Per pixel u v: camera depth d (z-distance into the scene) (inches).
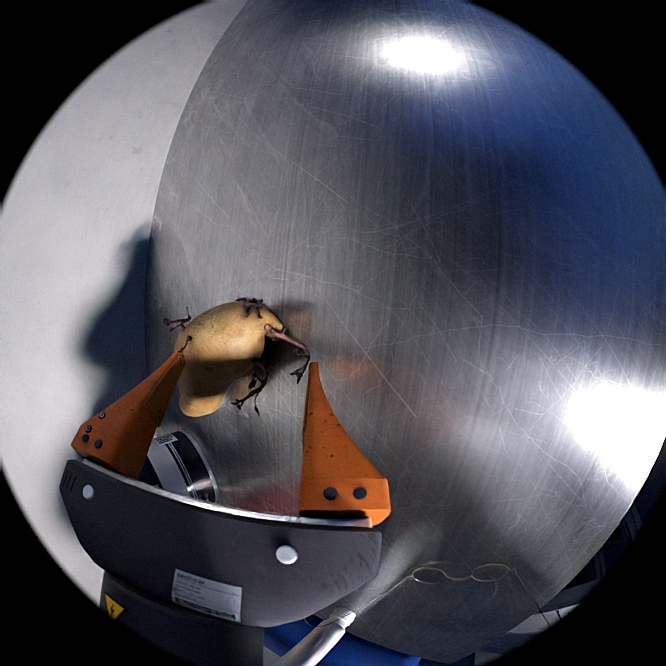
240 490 8.73
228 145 7.59
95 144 7.38
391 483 5.21
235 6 8.00
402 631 5.18
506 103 2.98
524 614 2.88
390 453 5.19
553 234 3.15
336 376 5.76
